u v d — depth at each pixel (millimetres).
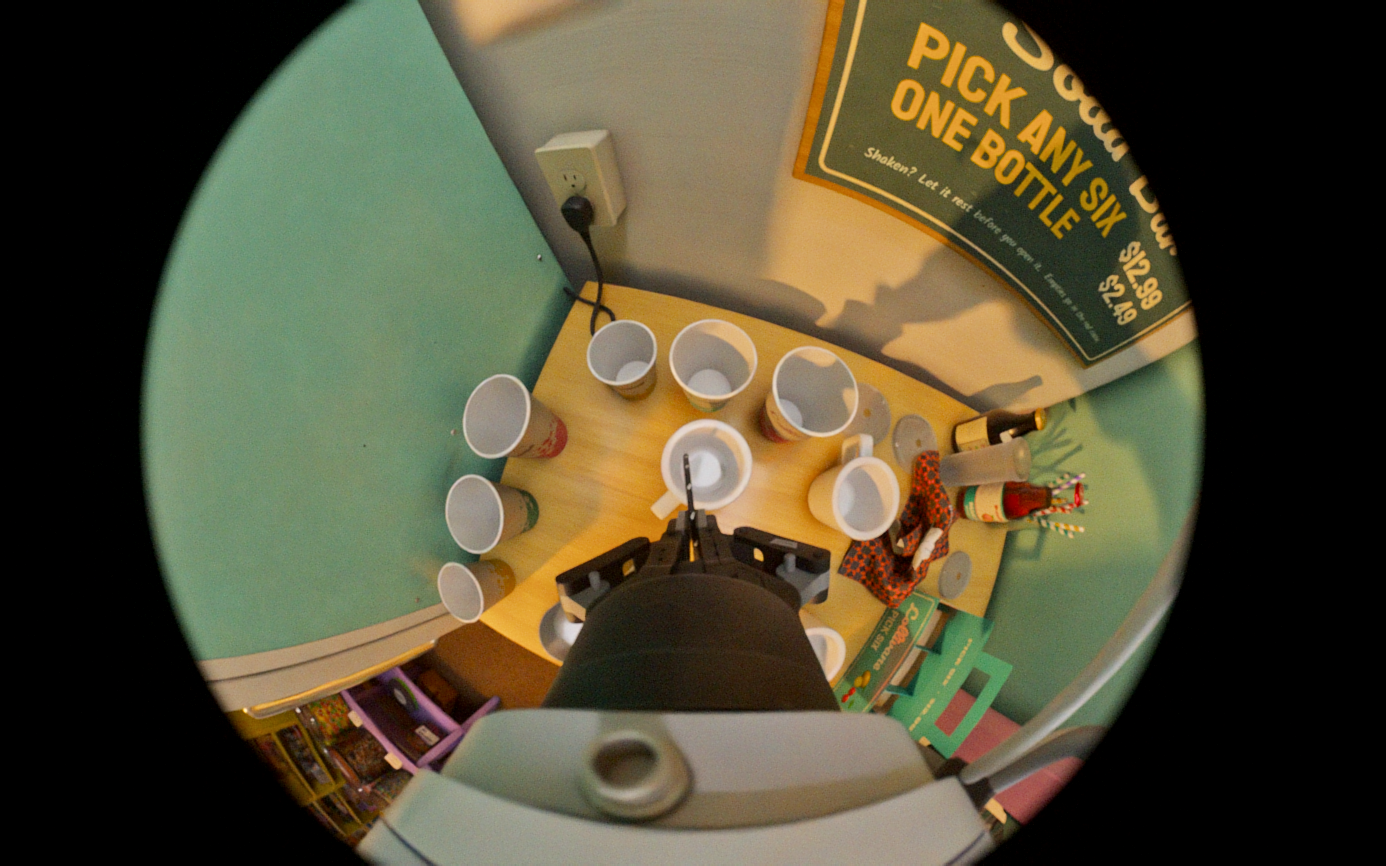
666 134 206
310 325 106
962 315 257
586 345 436
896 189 164
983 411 401
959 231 159
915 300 286
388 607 218
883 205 188
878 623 313
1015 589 241
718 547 128
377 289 160
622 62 128
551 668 1102
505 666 1106
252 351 57
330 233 92
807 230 273
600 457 398
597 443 403
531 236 329
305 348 107
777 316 455
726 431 298
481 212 234
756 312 467
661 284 477
